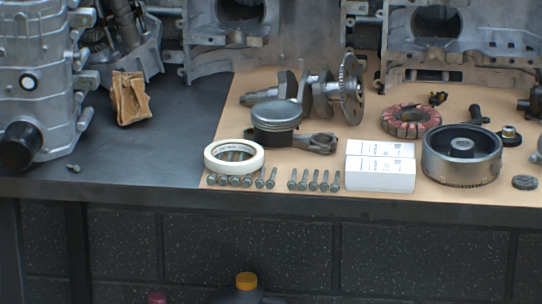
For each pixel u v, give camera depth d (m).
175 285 3.190
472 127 2.432
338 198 2.322
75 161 2.412
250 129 2.491
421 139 2.503
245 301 2.981
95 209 3.109
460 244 3.067
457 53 2.609
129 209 3.103
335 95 2.528
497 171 2.364
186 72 2.675
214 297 3.024
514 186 2.350
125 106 2.529
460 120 2.573
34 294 3.234
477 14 2.637
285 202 2.334
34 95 2.350
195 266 3.156
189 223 3.102
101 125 2.535
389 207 2.321
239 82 2.703
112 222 3.120
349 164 2.333
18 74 2.333
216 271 3.157
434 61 2.691
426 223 3.053
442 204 2.310
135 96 2.545
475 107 2.576
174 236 3.122
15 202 2.515
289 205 2.336
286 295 3.172
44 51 2.320
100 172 2.379
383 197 2.316
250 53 2.741
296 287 3.159
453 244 3.069
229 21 2.693
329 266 3.124
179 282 3.186
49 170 2.382
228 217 3.088
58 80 2.363
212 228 3.103
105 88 2.673
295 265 3.131
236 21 2.694
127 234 3.132
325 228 3.077
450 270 3.102
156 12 2.830
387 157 2.357
